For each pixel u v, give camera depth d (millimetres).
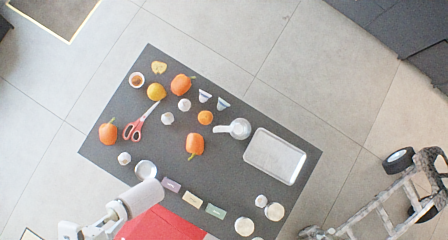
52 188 2131
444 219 2547
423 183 2544
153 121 1492
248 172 1532
